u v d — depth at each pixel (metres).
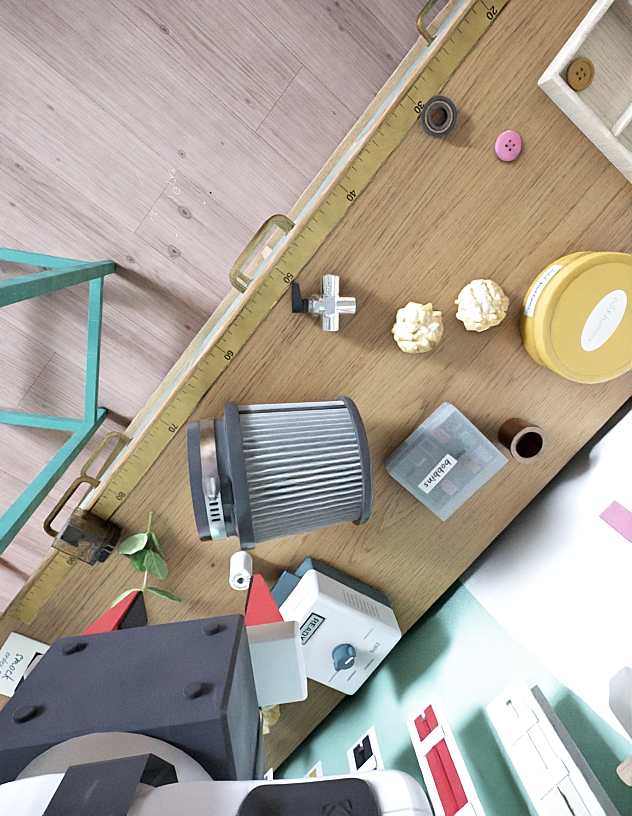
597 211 0.537
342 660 0.569
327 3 1.200
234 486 0.425
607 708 0.454
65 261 1.175
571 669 0.500
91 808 0.103
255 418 0.464
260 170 1.294
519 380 0.588
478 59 0.475
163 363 1.415
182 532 0.589
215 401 0.544
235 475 0.425
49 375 1.381
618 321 0.531
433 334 0.528
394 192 0.502
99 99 1.196
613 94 0.497
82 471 0.832
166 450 0.554
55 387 1.394
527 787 0.404
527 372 0.586
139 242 1.307
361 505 0.475
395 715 0.641
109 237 1.294
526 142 0.505
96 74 1.180
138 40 1.170
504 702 0.460
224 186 1.294
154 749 0.140
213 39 1.190
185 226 1.311
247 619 0.225
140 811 0.107
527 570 0.610
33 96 1.176
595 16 0.454
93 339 1.239
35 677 0.170
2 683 0.617
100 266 1.170
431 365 0.566
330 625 0.570
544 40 0.478
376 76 1.263
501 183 0.514
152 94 1.208
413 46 1.176
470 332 0.561
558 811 0.376
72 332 1.354
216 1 1.168
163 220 1.299
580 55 0.482
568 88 0.470
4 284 0.727
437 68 0.472
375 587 0.653
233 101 1.237
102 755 0.134
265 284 0.512
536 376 0.589
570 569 0.565
